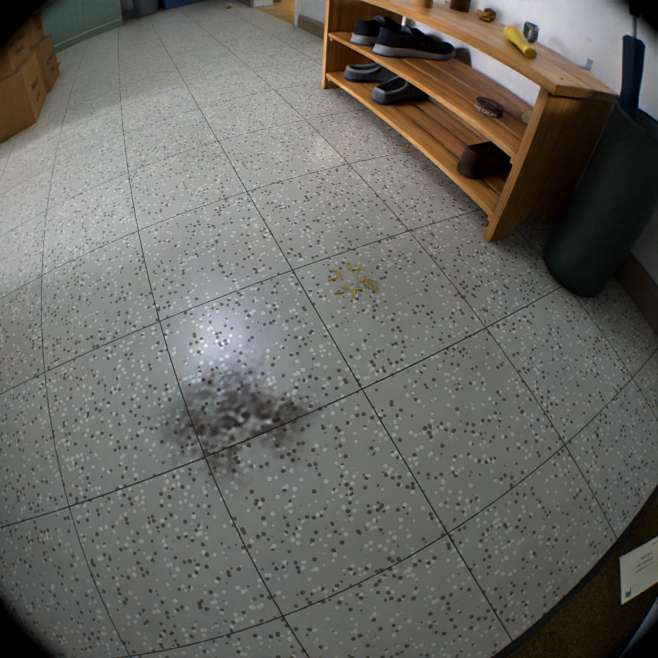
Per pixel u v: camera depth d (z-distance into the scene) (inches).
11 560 17.84
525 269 35.77
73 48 86.90
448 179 42.45
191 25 82.71
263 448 25.65
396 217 38.12
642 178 22.14
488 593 20.52
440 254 35.84
